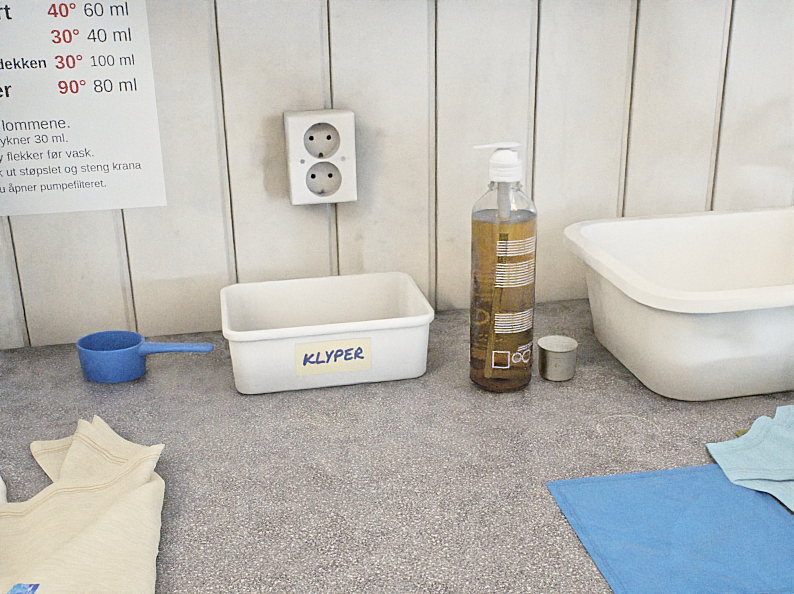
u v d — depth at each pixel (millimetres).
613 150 1096
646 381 904
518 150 1073
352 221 1062
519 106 1055
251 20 967
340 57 997
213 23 964
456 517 705
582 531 683
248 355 890
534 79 1052
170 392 919
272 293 1019
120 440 804
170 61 965
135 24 945
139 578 613
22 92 946
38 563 621
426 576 638
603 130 1085
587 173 1099
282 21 973
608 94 1071
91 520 661
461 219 1088
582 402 883
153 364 983
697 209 1145
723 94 1104
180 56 965
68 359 1000
